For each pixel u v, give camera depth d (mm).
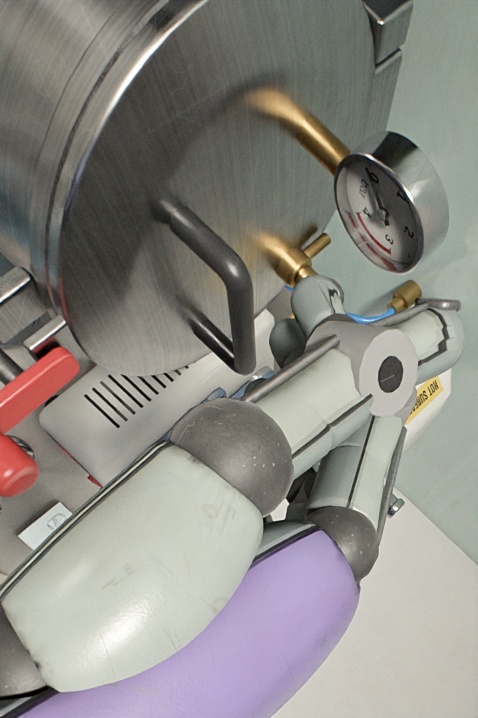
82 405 661
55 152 222
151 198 244
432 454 946
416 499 1140
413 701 1110
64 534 86
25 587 82
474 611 1158
